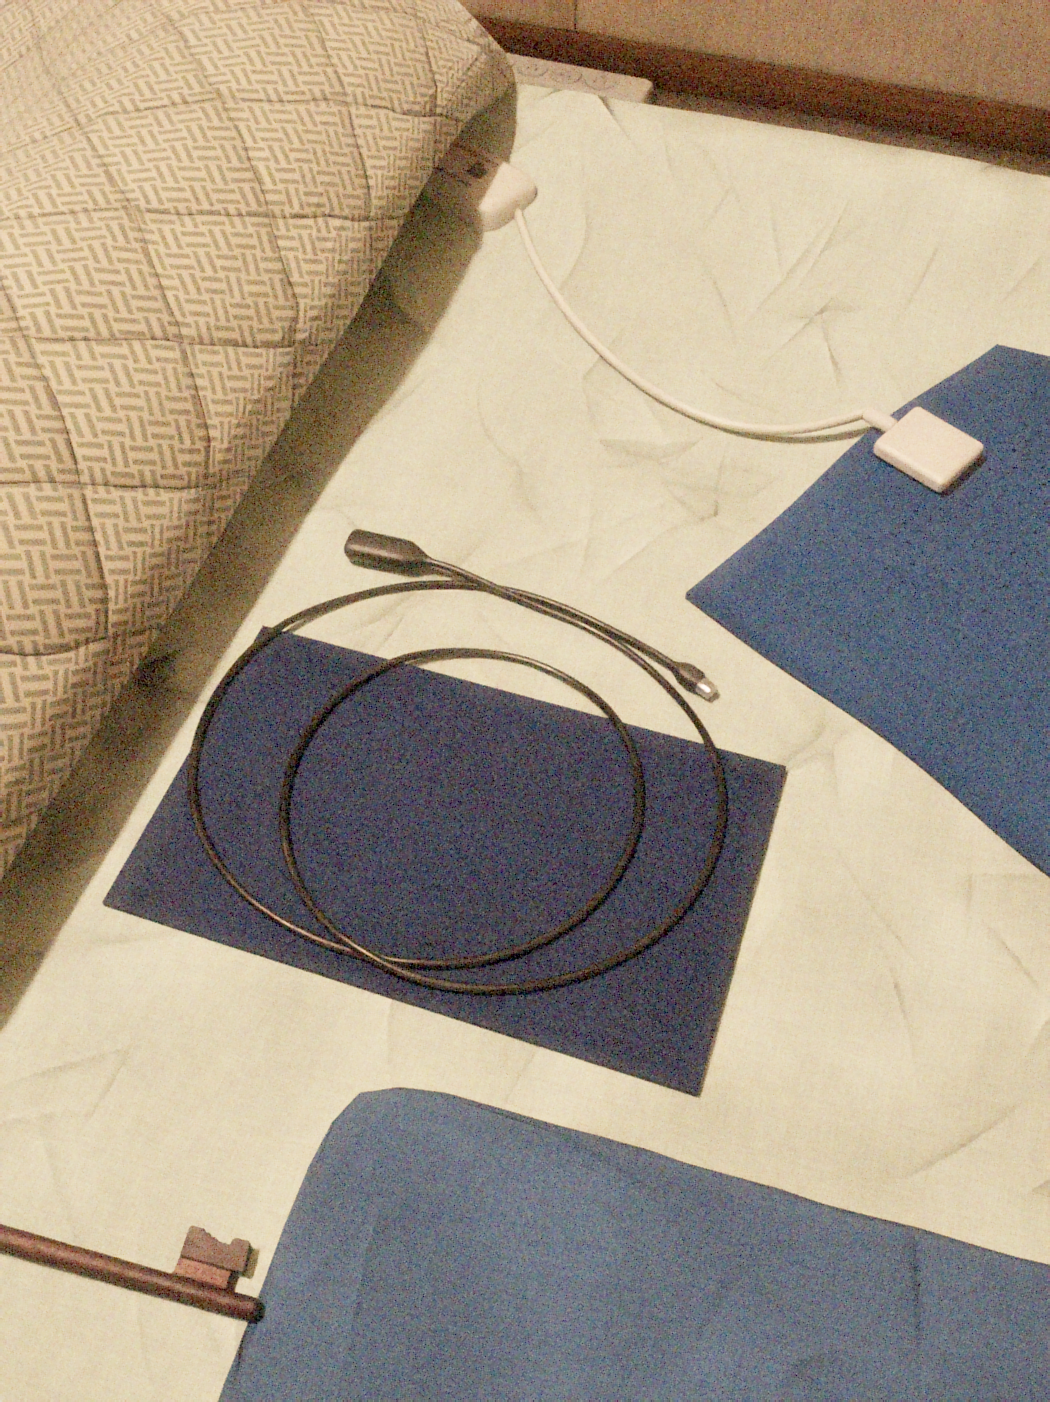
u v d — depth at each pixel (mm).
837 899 521
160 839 536
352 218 646
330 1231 449
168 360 570
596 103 803
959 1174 460
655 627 601
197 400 576
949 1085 478
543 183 774
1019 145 1819
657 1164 461
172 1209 456
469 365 706
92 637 519
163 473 556
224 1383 424
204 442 573
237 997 501
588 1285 439
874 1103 475
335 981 504
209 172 615
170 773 559
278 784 551
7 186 588
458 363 707
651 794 546
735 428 670
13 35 771
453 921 514
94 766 561
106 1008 499
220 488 581
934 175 757
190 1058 487
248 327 602
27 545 506
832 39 1798
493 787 549
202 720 565
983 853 532
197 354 581
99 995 502
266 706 574
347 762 557
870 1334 429
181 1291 433
